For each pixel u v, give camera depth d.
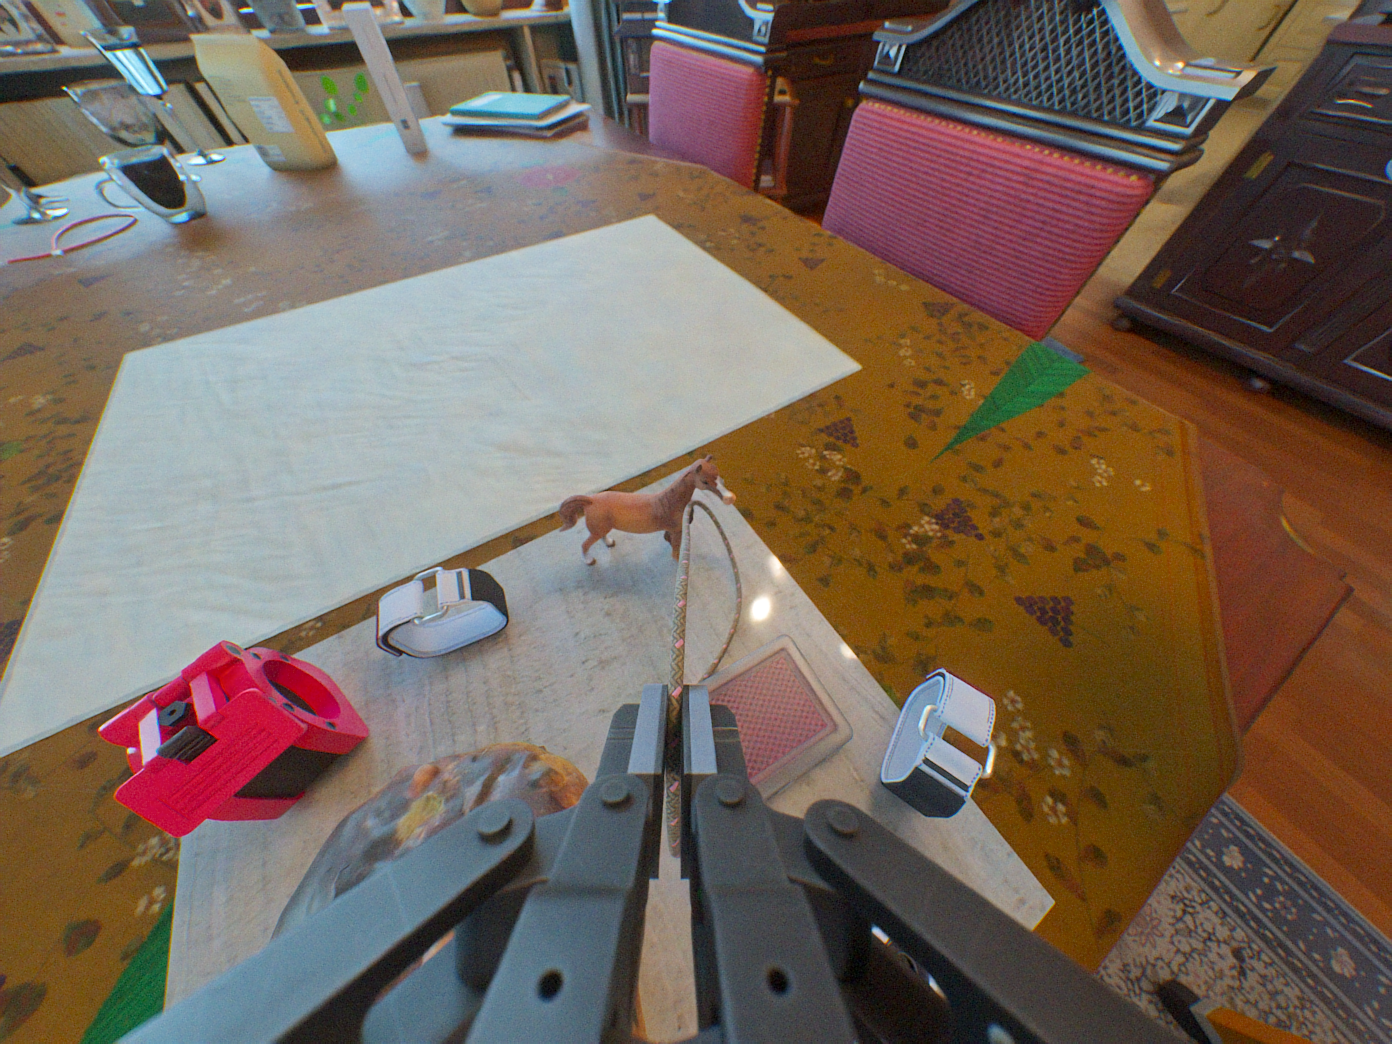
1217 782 0.243
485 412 0.437
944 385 0.454
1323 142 1.256
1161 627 0.297
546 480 0.382
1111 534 0.342
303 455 0.404
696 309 0.549
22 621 0.310
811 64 1.993
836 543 0.340
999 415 0.426
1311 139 1.270
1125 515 0.352
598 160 0.909
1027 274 0.533
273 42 1.428
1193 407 1.564
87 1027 0.194
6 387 0.473
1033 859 0.224
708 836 0.065
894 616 0.304
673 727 0.108
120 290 0.600
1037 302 0.538
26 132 1.346
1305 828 0.841
